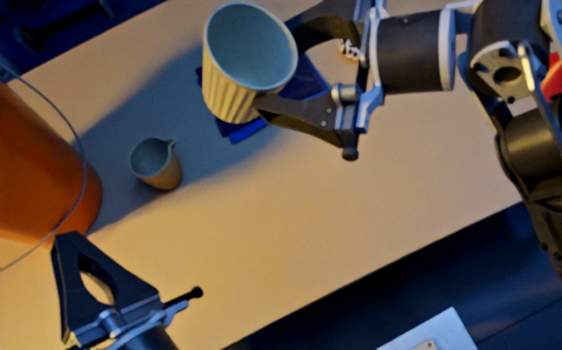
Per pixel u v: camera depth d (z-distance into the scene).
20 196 0.452
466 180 0.623
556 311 1.337
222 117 0.319
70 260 0.257
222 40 0.276
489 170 0.624
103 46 0.635
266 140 0.626
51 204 0.506
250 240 0.618
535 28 0.206
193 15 0.637
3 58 0.784
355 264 0.617
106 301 0.614
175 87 0.631
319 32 0.282
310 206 0.621
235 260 0.617
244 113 0.307
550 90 0.609
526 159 0.277
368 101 0.257
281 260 0.617
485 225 1.349
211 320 0.612
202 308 0.613
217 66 0.247
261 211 0.620
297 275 0.616
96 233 0.619
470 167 0.624
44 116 0.629
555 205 0.302
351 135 0.259
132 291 0.289
